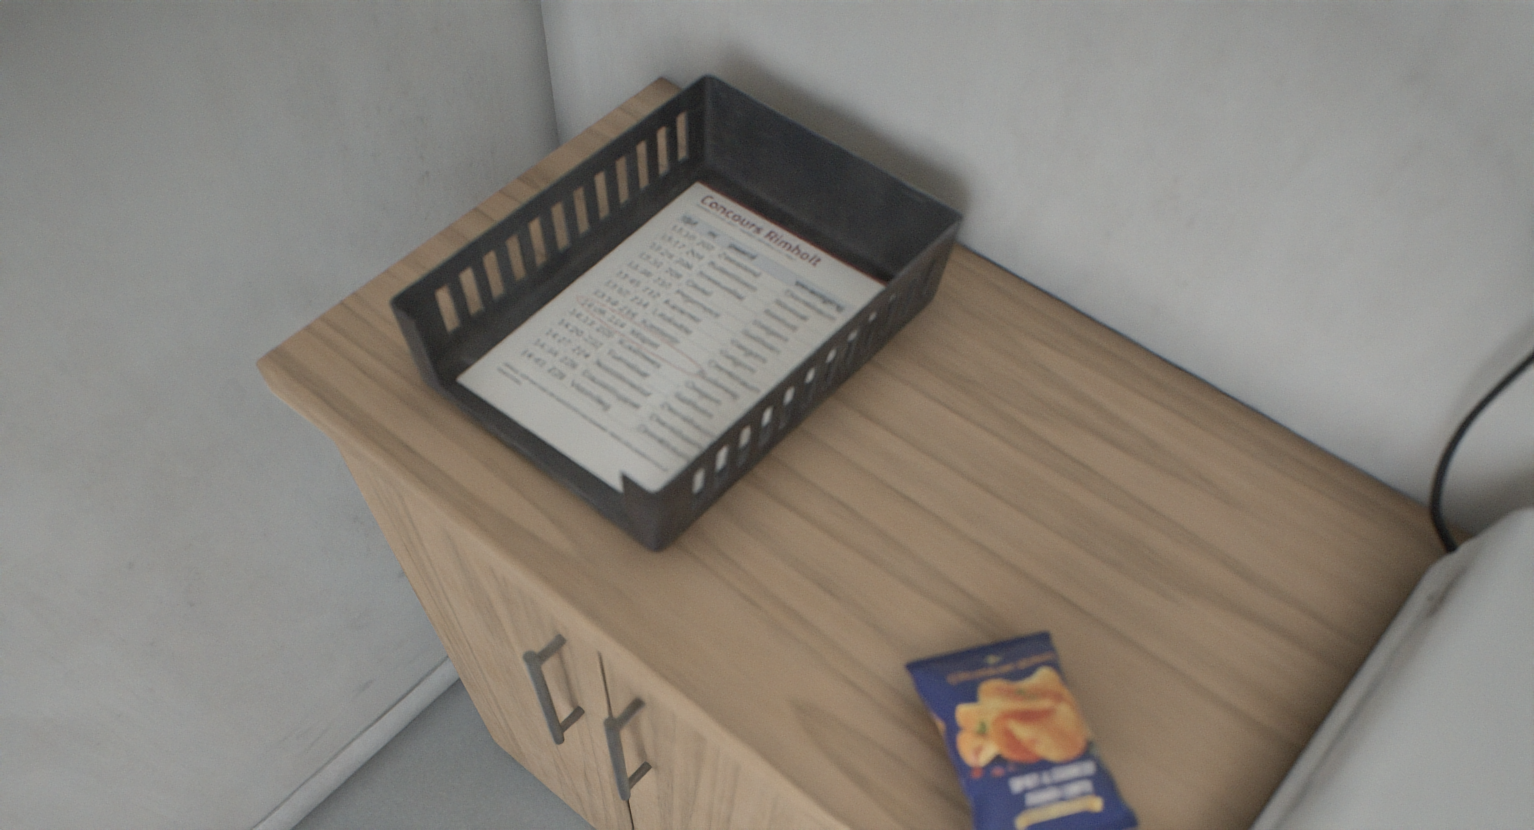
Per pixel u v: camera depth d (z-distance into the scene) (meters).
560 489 0.579
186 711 0.997
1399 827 0.410
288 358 0.621
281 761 1.196
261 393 0.810
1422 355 0.518
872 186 0.611
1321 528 0.569
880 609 0.545
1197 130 0.513
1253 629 0.540
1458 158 0.447
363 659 1.190
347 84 0.692
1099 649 0.535
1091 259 0.609
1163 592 0.550
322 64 0.669
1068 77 0.539
